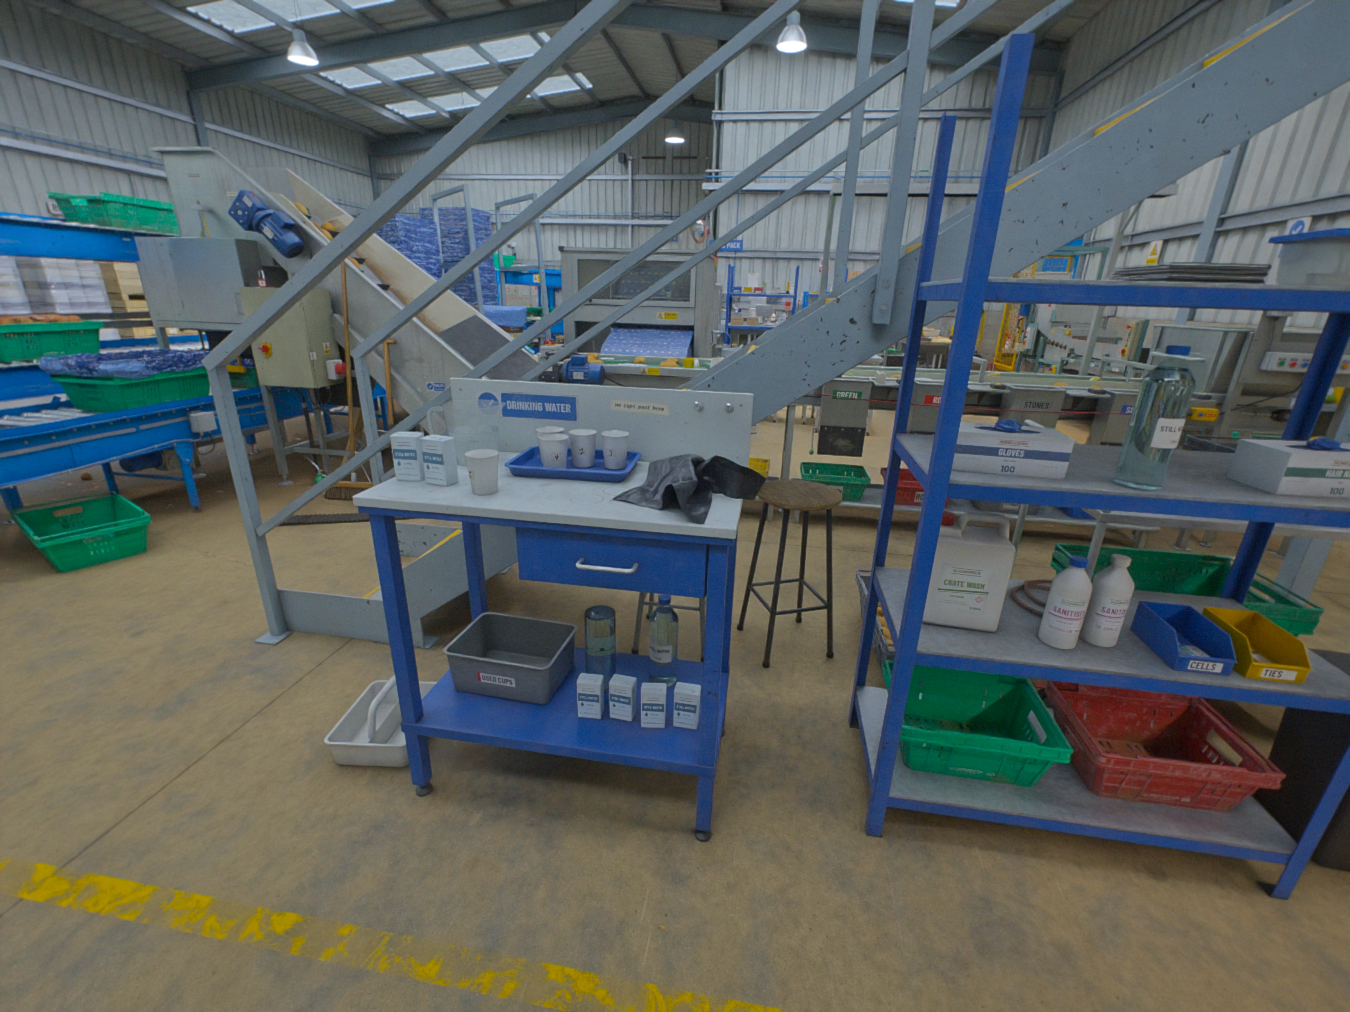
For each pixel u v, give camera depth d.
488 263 6.444
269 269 3.754
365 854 1.421
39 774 1.621
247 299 3.465
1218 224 6.092
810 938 1.265
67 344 3.555
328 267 1.767
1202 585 2.151
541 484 1.402
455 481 1.386
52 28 10.191
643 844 1.470
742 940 1.257
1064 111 9.913
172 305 3.708
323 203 4.046
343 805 1.554
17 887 1.319
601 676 1.538
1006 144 0.983
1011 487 1.172
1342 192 4.734
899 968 1.213
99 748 1.717
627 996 1.150
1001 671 1.306
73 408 3.216
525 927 1.269
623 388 1.561
